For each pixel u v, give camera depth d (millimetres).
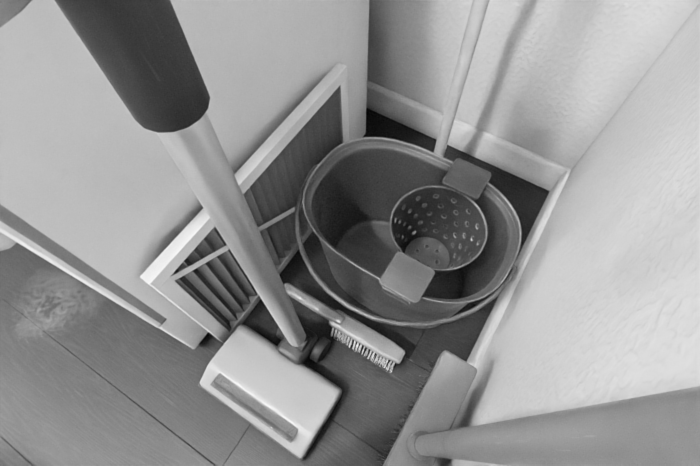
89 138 405
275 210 763
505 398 467
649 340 242
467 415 613
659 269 277
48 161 381
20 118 343
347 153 762
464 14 794
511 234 682
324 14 652
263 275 460
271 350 790
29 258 936
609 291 340
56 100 361
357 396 799
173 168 525
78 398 799
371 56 1004
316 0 616
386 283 620
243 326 817
